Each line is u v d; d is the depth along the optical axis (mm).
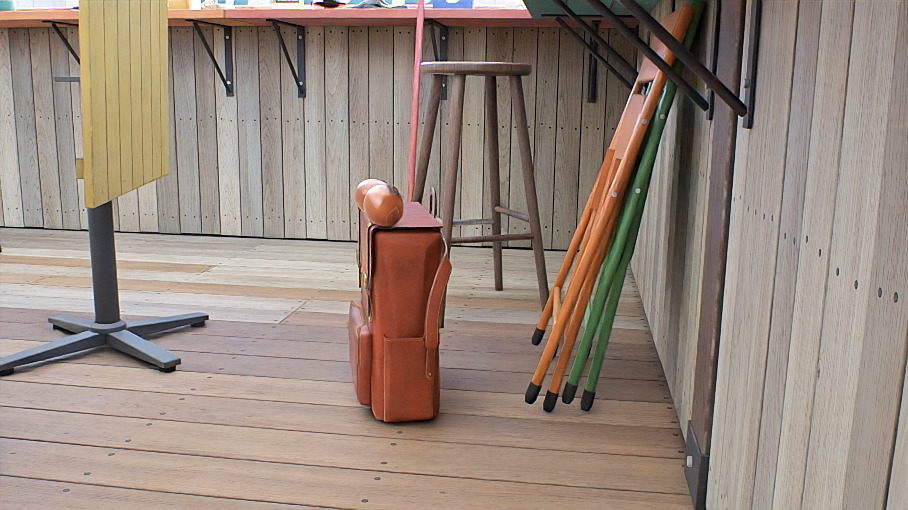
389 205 1524
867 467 617
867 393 626
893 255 587
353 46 3389
